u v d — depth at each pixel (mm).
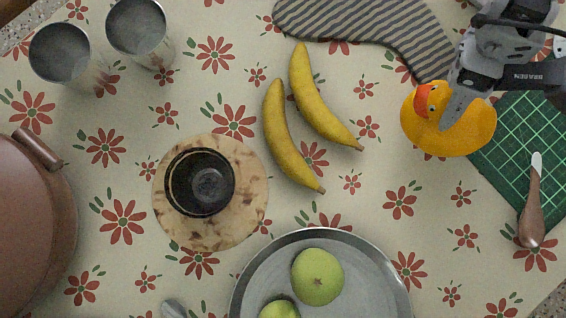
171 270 665
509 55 483
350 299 661
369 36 693
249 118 688
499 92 695
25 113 687
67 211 606
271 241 647
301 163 651
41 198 564
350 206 676
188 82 693
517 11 432
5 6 820
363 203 677
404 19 698
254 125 687
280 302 624
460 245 672
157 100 690
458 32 704
